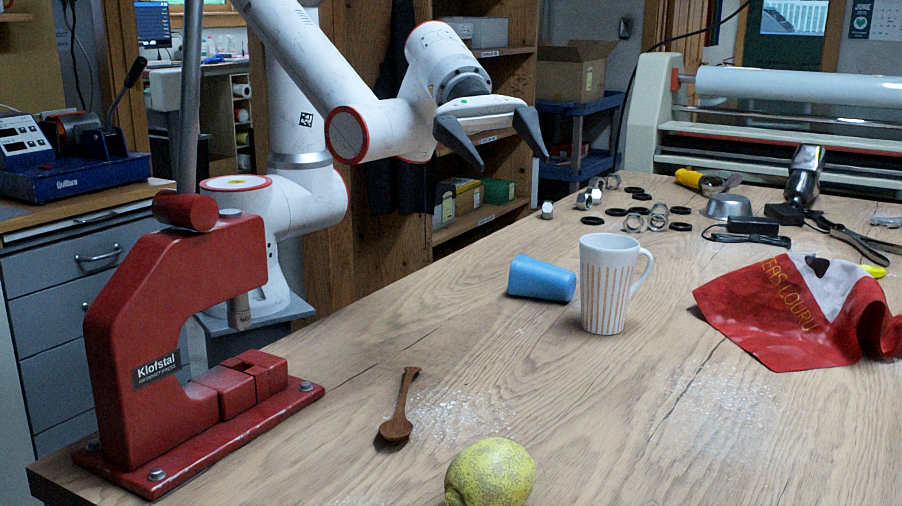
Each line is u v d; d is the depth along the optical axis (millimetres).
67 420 1933
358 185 3125
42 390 1857
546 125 4740
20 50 2101
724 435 876
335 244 2967
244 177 1301
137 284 745
